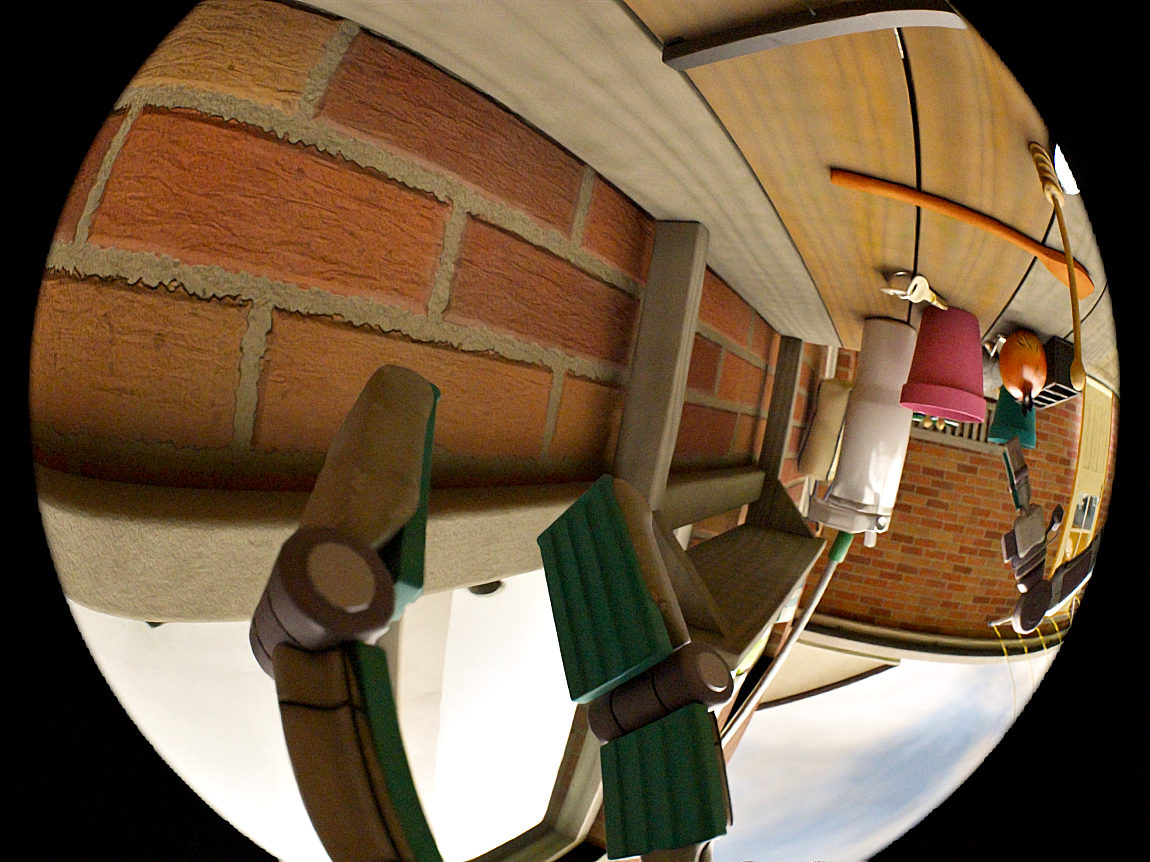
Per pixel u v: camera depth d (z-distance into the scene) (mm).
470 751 1548
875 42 121
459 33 188
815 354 1271
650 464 411
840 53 141
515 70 222
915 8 72
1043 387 343
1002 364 365
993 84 85
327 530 55
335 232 218
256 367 197
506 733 1469
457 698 1595
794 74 172
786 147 243
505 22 177
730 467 768
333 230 217
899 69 130
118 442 136
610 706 86
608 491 110
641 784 68
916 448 3249
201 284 166
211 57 122
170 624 1204
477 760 1499
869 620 3269
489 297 312
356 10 158
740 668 601
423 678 422
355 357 243
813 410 1378
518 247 324
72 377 107
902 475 3295
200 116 135
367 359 249
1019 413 499
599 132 284
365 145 218
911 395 423
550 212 342
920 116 155
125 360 137
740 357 719
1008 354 352
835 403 1176
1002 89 81
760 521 824
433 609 424
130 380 141
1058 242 158
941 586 2951
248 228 179
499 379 332
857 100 171
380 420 78
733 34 148
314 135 193
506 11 168
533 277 340
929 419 534
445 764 1424
